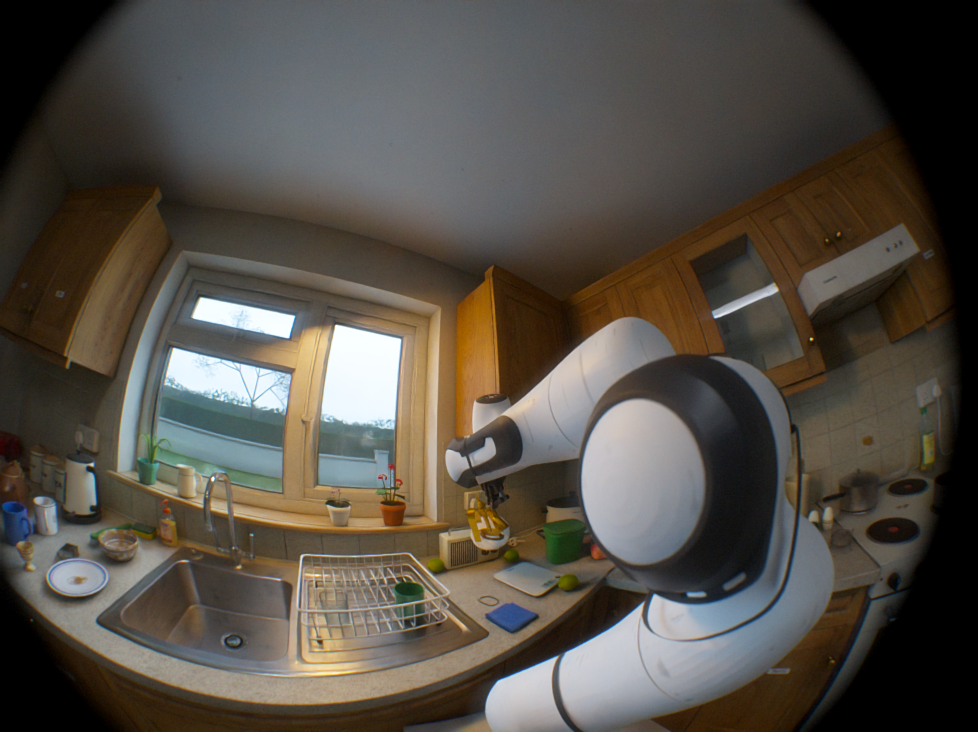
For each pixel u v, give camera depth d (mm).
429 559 803
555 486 1345
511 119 536
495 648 279
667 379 63
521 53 279
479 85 412
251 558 391
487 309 1030
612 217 904
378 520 857
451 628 363
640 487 57
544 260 1299
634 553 54
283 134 450
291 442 803
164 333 496
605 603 463
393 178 793
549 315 1220
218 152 363
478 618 405
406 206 951
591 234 1047
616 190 747
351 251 1041
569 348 1238
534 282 1509
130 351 303
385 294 1124
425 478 1069
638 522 54
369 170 734
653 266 816
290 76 239
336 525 698
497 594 527
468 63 332
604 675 50
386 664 208
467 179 821
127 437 255
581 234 1062
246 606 274
